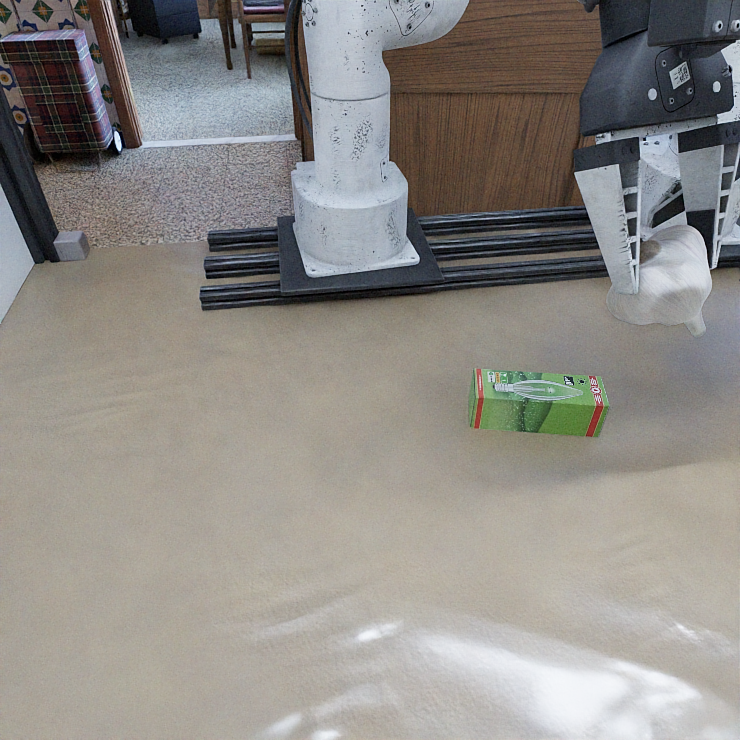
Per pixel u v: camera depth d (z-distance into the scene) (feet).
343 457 1.560
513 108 5.305
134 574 1.300
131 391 1.757
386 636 1.195
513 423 1.610
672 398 1.734
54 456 1.562
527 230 2.540
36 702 1.099
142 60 16.227
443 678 1.133
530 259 2.351
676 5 0.808
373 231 2.023
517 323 2.020
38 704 1.097
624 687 1.120
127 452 1.573
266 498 1.458
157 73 15.182
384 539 1.369
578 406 1.545
